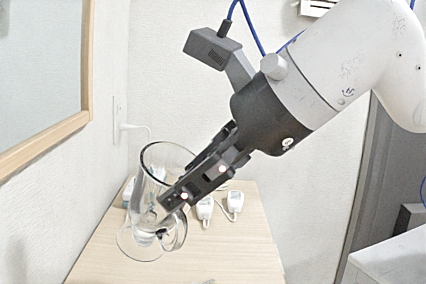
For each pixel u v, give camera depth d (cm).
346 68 24.8
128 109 94.1
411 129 29.0
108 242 61.6
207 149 32.4
